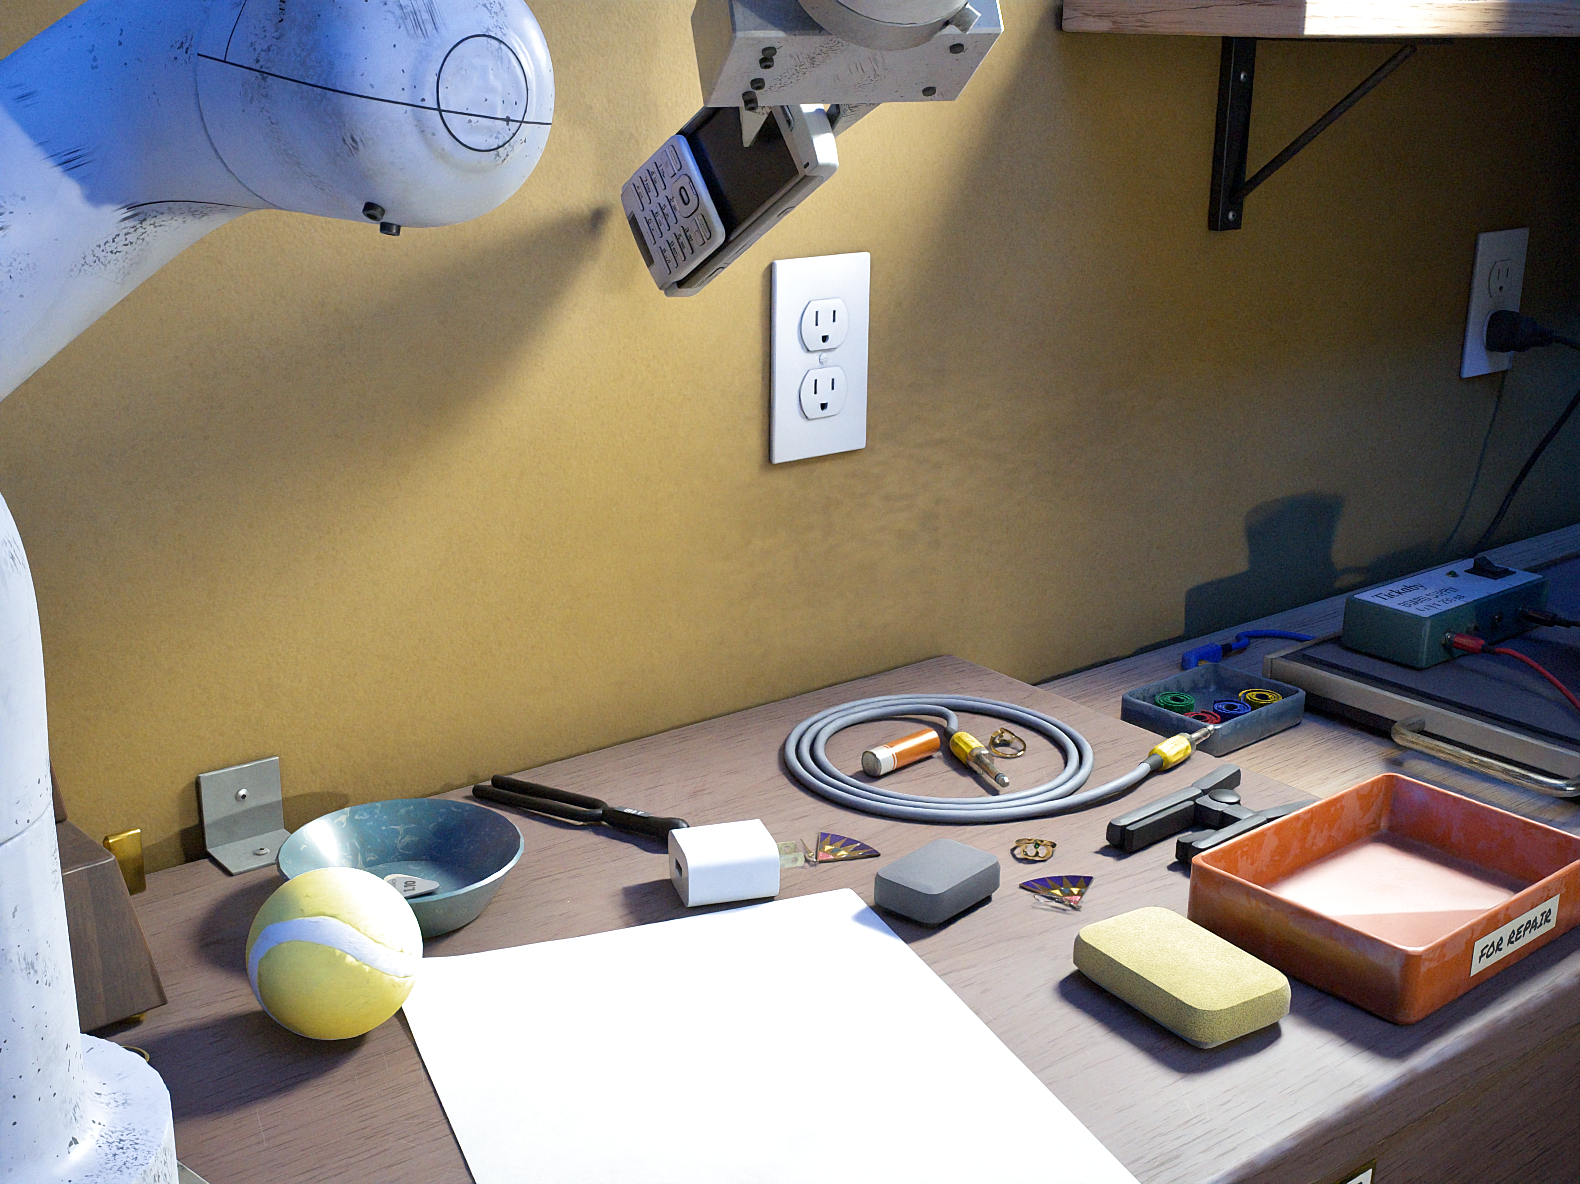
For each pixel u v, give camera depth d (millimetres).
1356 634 1209
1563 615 1296
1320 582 1443
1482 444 1541
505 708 994
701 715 1081
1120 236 1205
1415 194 1396
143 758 872
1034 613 1242
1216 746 1126
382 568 927
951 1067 726
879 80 796
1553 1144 846
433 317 911
